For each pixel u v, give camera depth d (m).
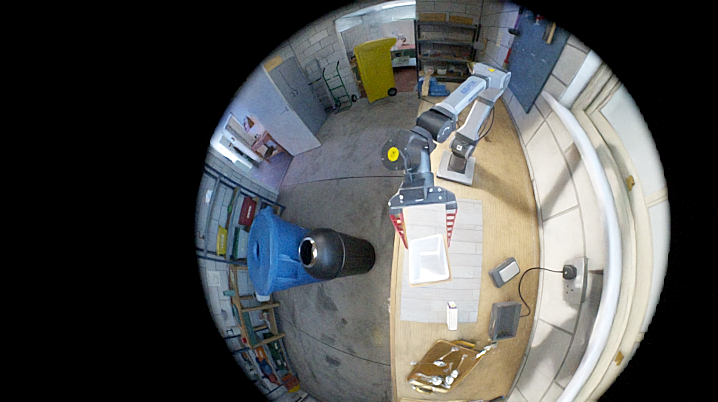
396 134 0.201
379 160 1.614
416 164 0.248
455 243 0.528
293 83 0.656
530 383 0.268
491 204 0.565
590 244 0.258
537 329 0.413
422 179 0.237
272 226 0.553
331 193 1.520
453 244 0.527
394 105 1.898
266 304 0.890
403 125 1.759
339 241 0.800
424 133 0.228
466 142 0.424
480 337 0.449
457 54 1.076
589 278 0.239
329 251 0.698
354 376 1.004
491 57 0.667
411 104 1.897
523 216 0.557
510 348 0.430
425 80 0.610
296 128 1.148
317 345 1.076
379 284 1.314
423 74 1.474
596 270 0.219
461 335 0.453
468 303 0.481
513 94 0.599
